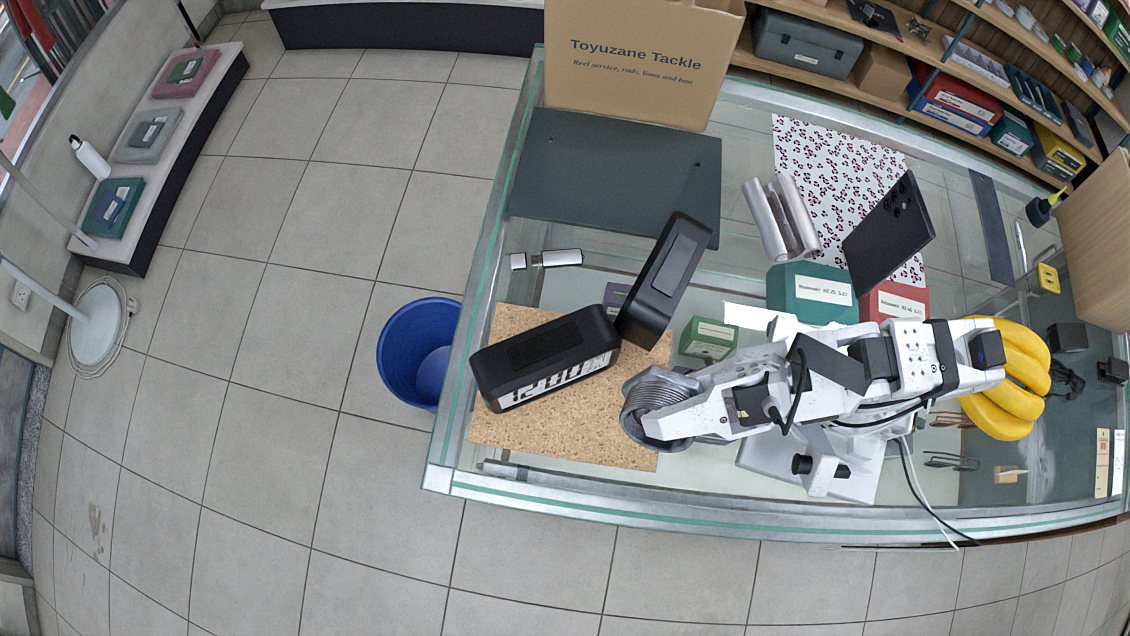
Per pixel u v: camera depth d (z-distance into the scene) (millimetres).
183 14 1551
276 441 1406
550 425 532
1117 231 476
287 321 1533
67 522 1234
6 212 1064
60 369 1437
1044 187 1844
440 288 1578
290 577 1271
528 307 574
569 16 526
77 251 1438
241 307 1545
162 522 1289
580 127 653
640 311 497
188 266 1593
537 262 590
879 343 328
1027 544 1279
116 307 1513
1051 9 1125
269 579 1263
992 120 1599
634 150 643
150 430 1390
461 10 1715
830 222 625
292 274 1587
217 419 1418
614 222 607
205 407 1429
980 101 1552
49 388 1406
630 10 504
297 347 1506
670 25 512
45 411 1372
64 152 1331
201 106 1657
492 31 1799
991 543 915
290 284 1575
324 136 1776
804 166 654
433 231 1643
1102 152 1459
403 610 1260
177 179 1663
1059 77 1408
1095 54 1130
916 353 320
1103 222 516
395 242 1629
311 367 1486
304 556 1296
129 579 1202
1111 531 1227
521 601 1283
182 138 1600
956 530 486
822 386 336
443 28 1807
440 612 1263
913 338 324
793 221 590
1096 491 486
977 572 1263
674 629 1257
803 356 320
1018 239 627
